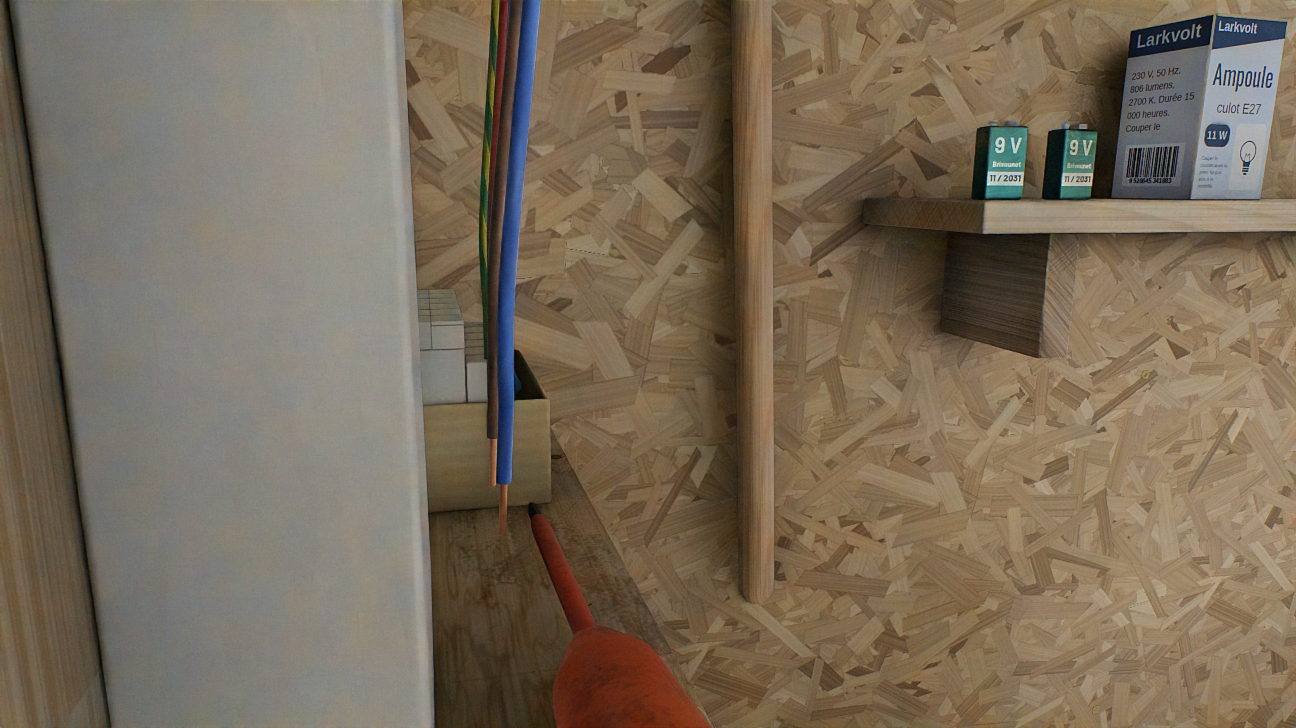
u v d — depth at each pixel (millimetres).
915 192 616
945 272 632
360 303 141
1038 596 720
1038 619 725
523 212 551
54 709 126
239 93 130
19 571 118
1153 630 760
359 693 155
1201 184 563
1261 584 782
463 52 523
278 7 129
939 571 690
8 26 122
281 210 135
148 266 132
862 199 607
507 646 276
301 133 134
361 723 156
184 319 135
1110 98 640
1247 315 714
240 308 137
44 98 124
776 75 574
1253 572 776
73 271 130
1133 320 686
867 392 640
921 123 606
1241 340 718
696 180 575
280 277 137
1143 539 736
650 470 610
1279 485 762
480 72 528
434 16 515
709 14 555
